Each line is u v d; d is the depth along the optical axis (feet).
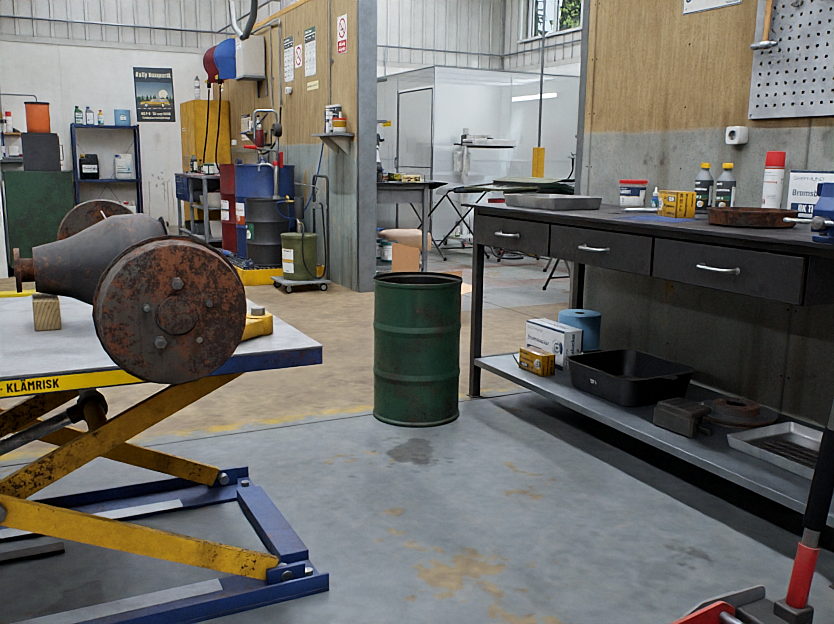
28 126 23.379
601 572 6.983
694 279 7.863
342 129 20.934
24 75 31.800
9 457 9.447
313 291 21.619
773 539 7.630
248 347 5.819
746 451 8.140
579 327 11.850
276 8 35.893
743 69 9.750
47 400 7.383
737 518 8.078
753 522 7.991
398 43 38.842
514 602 6.490
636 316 11.812
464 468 9.316
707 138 10.344
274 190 23.046
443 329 10.562
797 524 7.955
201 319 4.700
